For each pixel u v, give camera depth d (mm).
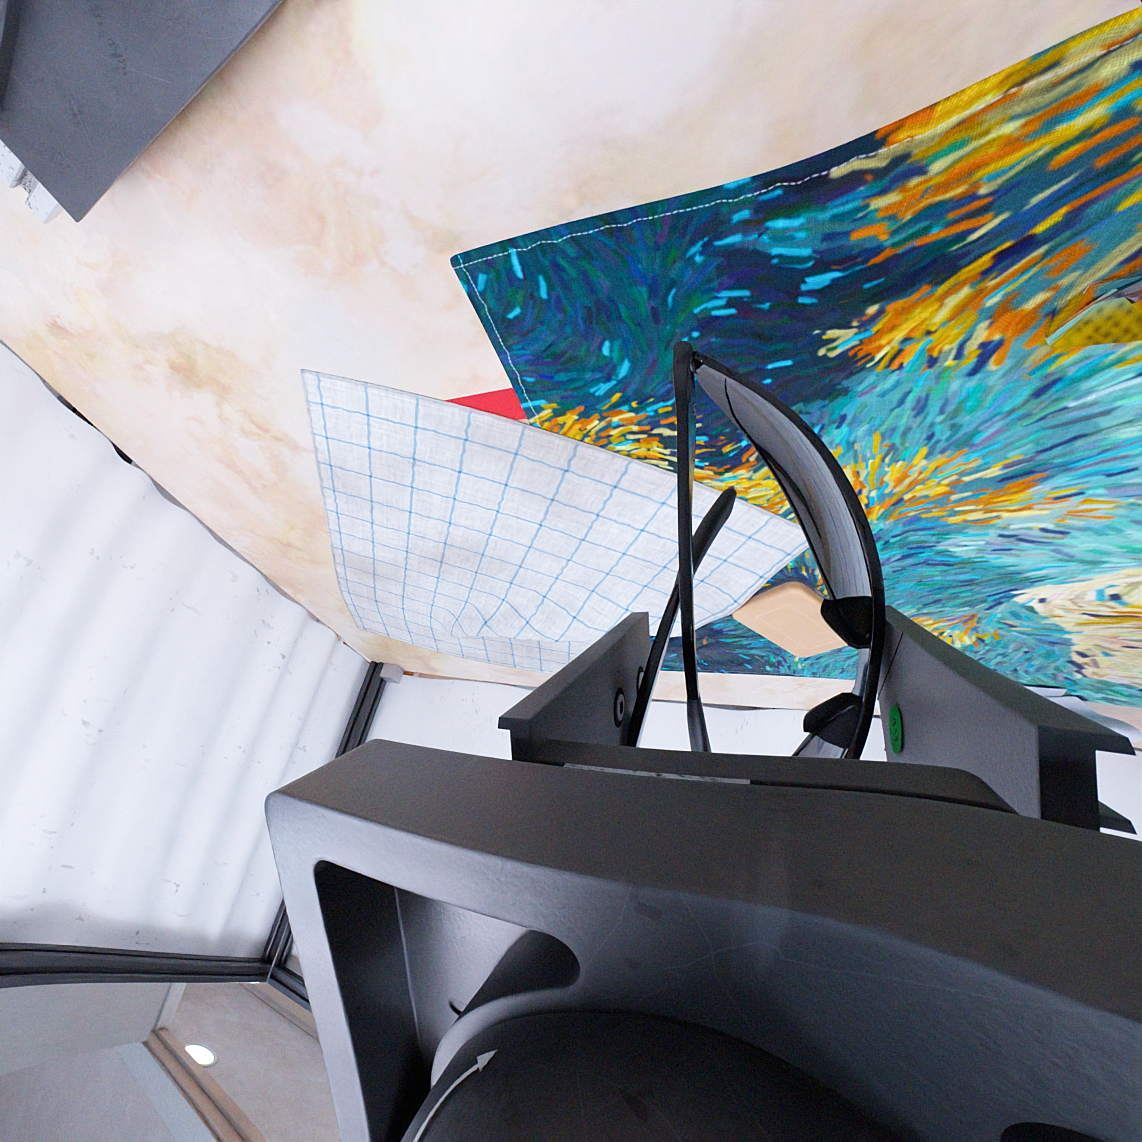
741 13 143
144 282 338
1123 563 266
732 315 235
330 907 56
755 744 617
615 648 102
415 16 167
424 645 804
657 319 255
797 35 143
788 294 213
